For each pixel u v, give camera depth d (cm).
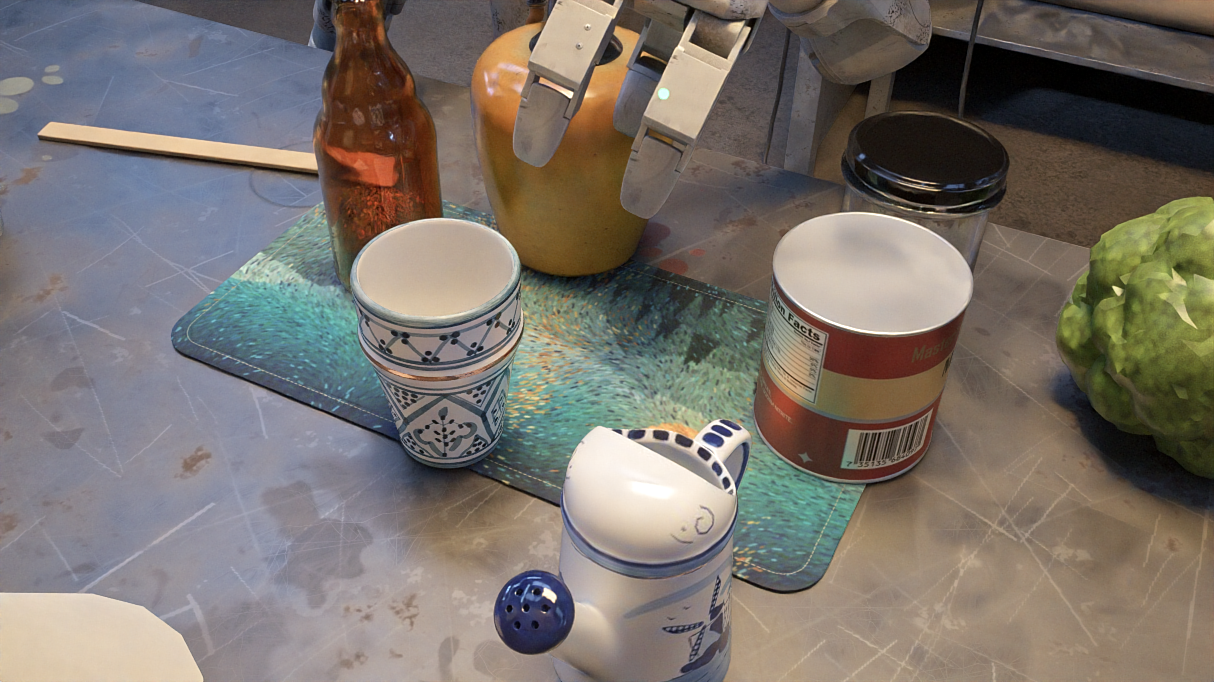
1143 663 53.0
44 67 91.2
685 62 53.2
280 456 61.5
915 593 55.6
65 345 67.6
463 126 85.7
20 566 56.1
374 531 57.9
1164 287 56.0
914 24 72.4
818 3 68.8
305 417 63.6
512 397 64.7
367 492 59.8
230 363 66.4
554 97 54.8
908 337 54.0
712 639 49.0
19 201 78.0
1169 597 55.7
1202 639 53.9
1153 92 270.5
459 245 58.8
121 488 59.8
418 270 59.5
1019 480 61.0
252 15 292.5
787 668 52.5
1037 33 234.1
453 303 60.9
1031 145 253.1
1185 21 231.3
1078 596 55.6
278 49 93.8
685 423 63.4
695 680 49.7
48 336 68.2
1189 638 54.0
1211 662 53.0
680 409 64.1
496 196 69.7
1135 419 59.7
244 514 58.6
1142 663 53.0
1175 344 55.2
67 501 59.1
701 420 63.5
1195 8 228.9
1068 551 57.6
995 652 53.3
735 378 66.0
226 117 86.1
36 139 83.6
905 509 59.4
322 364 66.4
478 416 58.1
